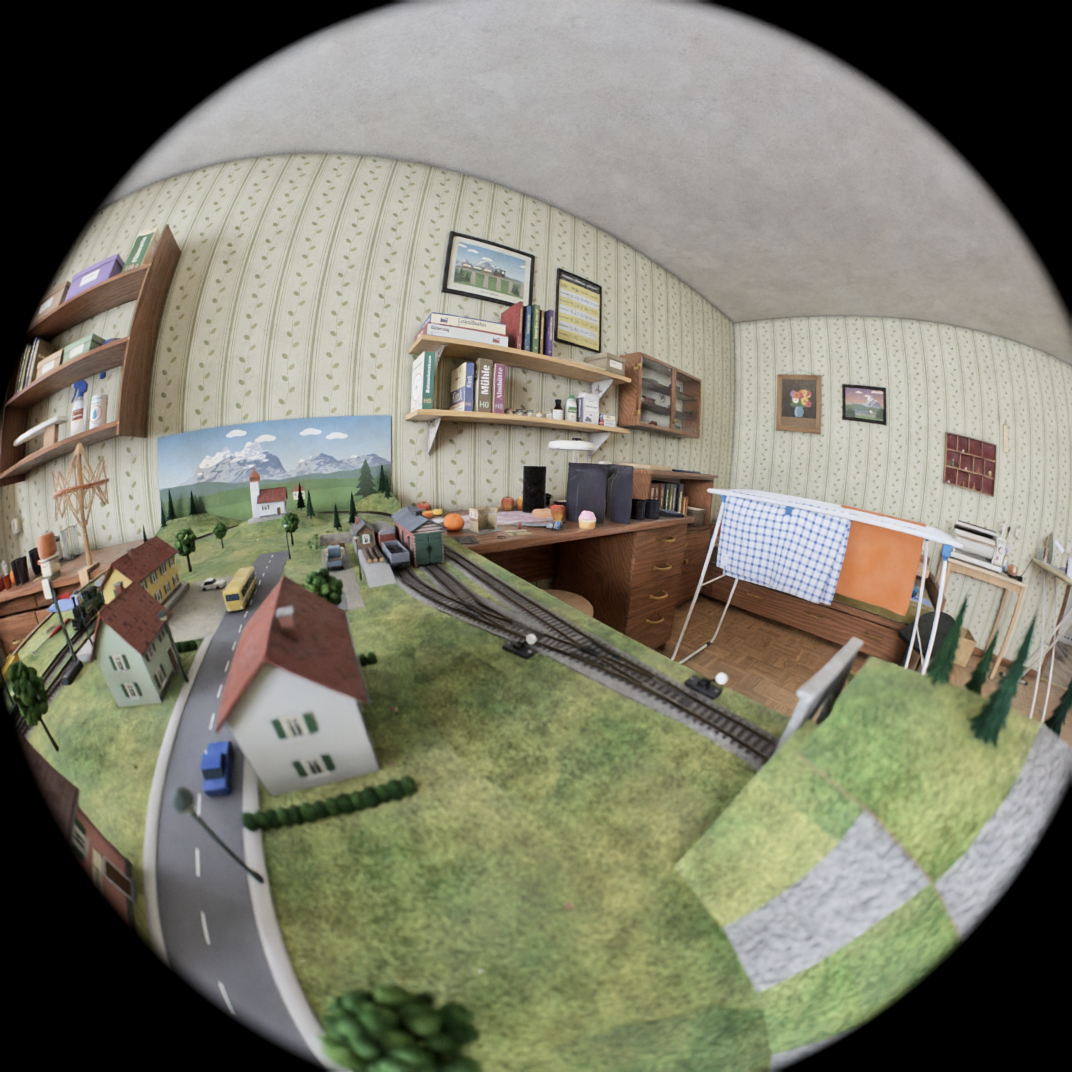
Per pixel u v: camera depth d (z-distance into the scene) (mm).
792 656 1634
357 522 624
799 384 2246
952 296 669
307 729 140
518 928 88
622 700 259
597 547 1557
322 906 74
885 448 1764
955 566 1188
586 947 78
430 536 557
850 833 71
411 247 1005
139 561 236
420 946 70
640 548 1396
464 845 131
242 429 850
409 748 195
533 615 403
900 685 107
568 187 1112
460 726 222
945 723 70
